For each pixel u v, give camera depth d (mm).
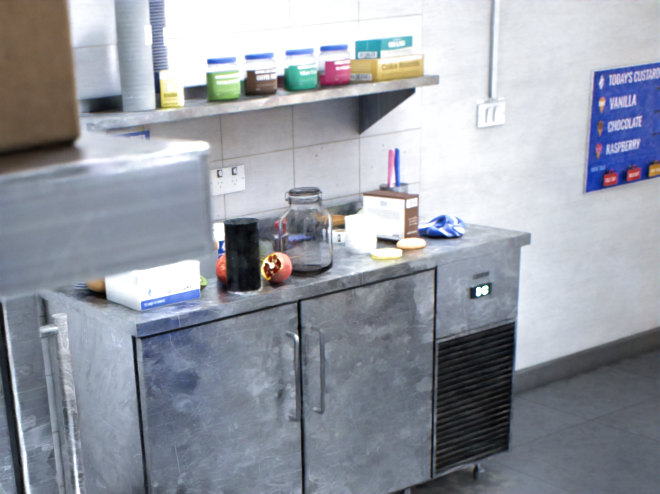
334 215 3766
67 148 297
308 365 3195
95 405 3244
